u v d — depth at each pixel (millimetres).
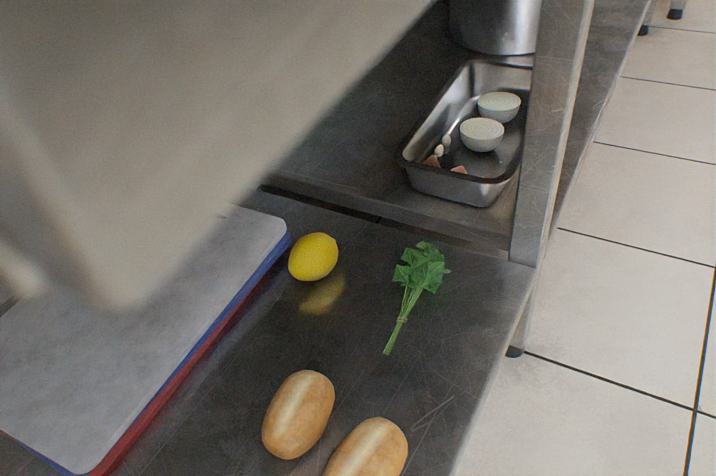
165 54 77
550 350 899
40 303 734
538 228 691
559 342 908
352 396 632
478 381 628
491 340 663
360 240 804
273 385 653
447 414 604
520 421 822
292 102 108
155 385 629
